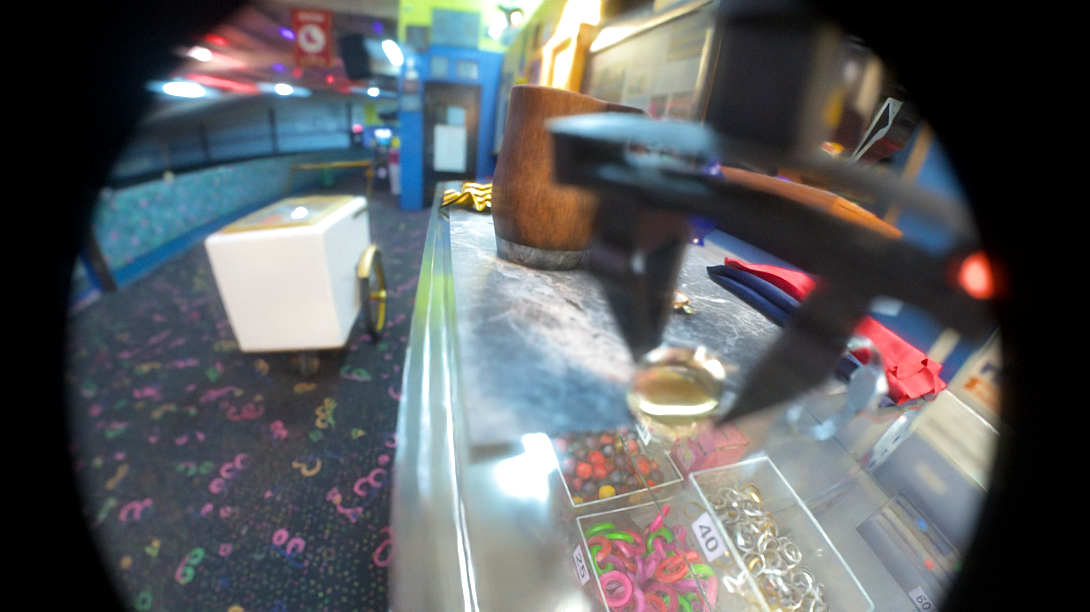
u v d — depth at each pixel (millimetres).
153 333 1644
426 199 5101
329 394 1468
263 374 1506
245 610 692
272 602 734
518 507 130
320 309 1241
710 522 238
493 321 234
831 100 60
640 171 101
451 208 572
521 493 136
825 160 64
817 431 174
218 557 783
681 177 104
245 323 1177
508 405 166
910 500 273
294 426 1278
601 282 124
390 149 6375
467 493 132
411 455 134
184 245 3068
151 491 870
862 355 241
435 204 598
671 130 86
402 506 115
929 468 280
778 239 72
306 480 1088
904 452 314
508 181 289
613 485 486
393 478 1169
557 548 117
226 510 914
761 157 59
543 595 103
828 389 224
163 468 958
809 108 53
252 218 1143
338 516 1006
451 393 1350
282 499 1005
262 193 4832
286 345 1288
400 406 1476
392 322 2066
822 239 63
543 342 219
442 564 106
